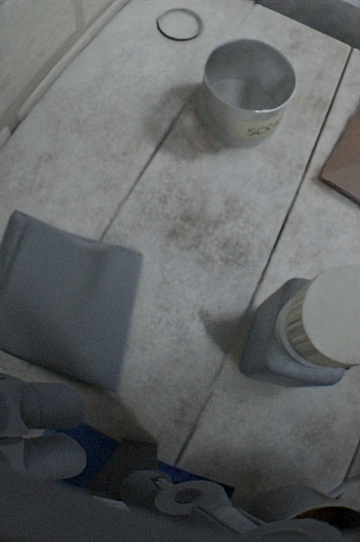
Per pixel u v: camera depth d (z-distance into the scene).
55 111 0.467
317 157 0.524
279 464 0.284
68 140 0.449
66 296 0.327
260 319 0.335
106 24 0.586
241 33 0.622
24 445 0.065
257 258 0.426
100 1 0.545
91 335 0.307
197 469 0.265
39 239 0.364
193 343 0.351
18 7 0.376
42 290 0.330
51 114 0.463
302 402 0.334
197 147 0.492
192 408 0.308
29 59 0.434
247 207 0.461
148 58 0.552
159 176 0.456
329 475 0.282
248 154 0.503
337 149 0.524
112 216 0.414
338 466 0.290
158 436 0.279
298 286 0.296
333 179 0.496
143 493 0.068
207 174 0.473
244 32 0.625
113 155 0.456
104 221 0.406
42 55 0.458
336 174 0.501
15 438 0.065
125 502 0.068
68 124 0.462
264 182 0.485
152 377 0.318
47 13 0.434
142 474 0.077
